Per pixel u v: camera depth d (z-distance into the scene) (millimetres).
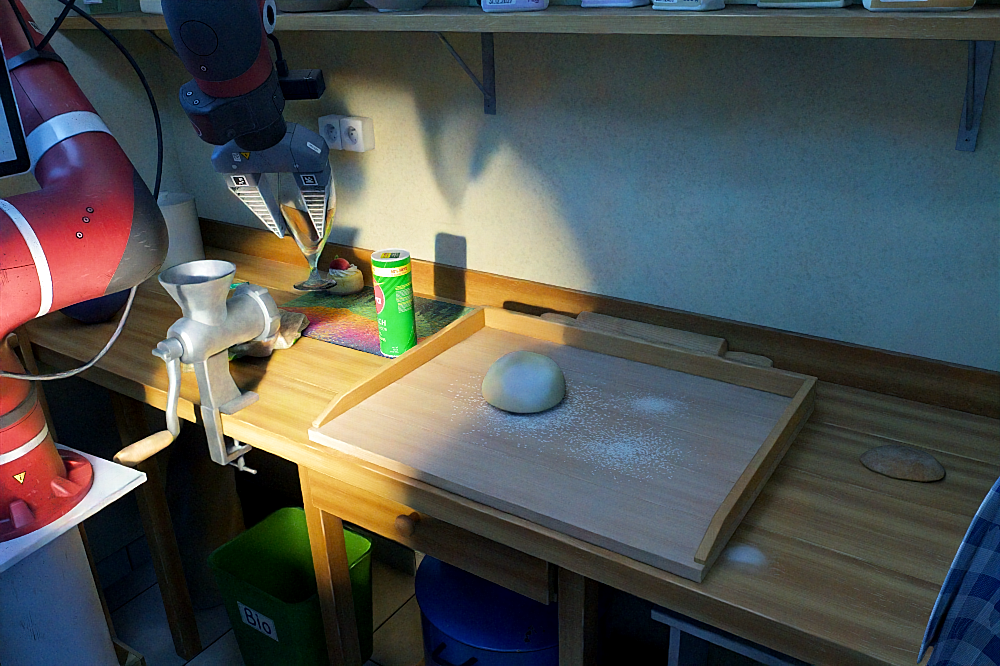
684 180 1361
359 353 1497
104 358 1517
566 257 1543
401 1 1341
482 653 1375
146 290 1839
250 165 1000
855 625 850
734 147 1295
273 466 2346
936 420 1212
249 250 2031
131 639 1981
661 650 1768
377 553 2204
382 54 1611
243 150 980
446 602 1443
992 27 856
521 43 1436
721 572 932
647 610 1749
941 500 1037
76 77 1829
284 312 1574
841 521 1006
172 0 804
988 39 862
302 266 1943
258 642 1786
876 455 1102
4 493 998
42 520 1005
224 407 1305
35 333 1637
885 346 1275
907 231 1199
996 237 1137
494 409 1254
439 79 1558
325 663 1754
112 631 1842
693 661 1424
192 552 1988
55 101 1004
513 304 1633
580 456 1127
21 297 892
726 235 1354
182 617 1871
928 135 1139
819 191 1247
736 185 1315
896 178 1181
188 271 1279
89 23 1697
